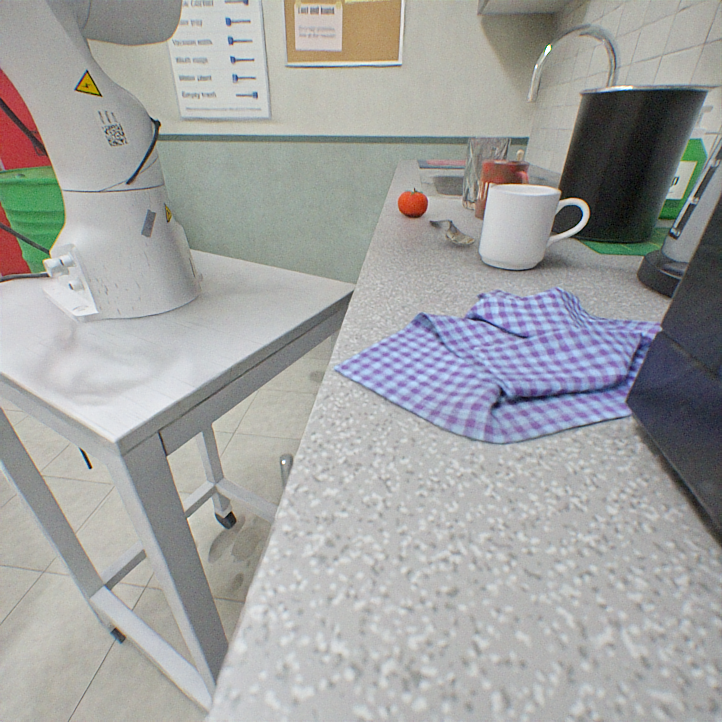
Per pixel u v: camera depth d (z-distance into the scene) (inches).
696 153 26.42
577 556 6.19
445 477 7.57
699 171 26.97
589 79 49.05
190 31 71.98
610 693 4.70
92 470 54.35
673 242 15.77
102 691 33.20
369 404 9.54
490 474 7.64
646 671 4.89
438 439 8.49
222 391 14.90
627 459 8.00
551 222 17.46
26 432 60.96
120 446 11.60
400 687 4.74
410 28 67.97
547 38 66.20
